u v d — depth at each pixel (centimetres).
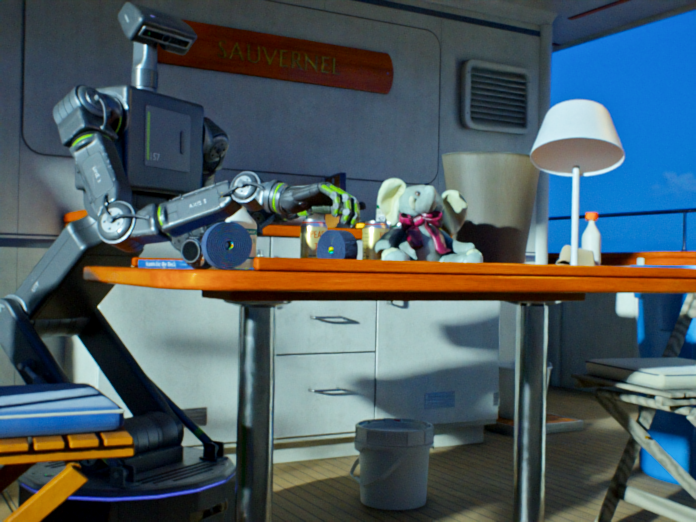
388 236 187.9
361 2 404.3
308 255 208.9
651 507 239.6
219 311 312.7
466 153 214.4
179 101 215.6
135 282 149.2
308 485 300.4
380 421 292.8
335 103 397.3
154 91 214.4
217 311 312.3
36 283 217.7
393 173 413.1
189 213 175.3
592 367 241.1
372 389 344.6
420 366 355.8
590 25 478.8
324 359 333.9
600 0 434.6
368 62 403.9
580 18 466.0
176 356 304.9
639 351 332.4
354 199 165.9
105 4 345.7
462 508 275.4
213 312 311.5
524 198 217.4
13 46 329.5
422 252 184.1
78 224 213.8
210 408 311.3
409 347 353.1
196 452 232.0
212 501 204.8
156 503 193.7
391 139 412.4
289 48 383.9
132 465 196.8
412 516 265.3
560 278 167.5
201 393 309.6
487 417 373.1
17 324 215.1
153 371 300.9
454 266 155.2
